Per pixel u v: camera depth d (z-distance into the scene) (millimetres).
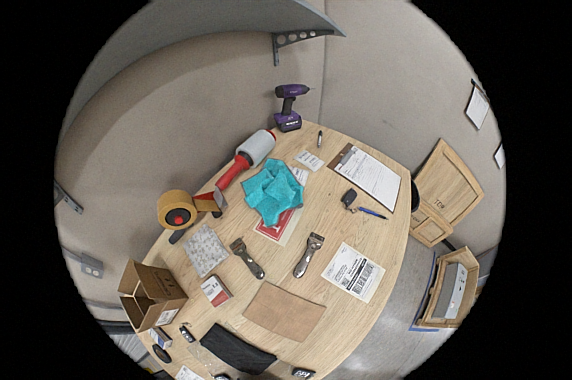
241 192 431
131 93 110
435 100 297
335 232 336
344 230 336
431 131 477
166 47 101
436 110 338
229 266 297
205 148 429
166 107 228
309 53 533
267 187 392
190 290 244
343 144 549
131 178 216
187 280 261
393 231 308
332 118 1108
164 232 348
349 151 507
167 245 320
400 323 402
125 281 109
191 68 212
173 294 188
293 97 484
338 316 199
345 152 513
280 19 144
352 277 257
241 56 302
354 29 322
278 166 432
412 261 813
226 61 279
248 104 480
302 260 294
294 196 407
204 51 198
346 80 736
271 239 339
